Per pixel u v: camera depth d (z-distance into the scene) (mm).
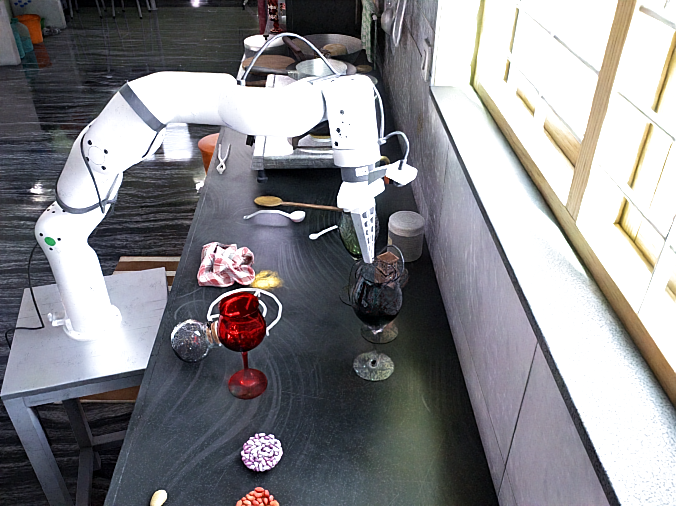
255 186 1775
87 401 2150
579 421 629
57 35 5991
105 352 1339
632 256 815
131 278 1560
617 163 828
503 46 1255
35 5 6059
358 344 1231
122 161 1023
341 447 1024
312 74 2034
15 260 2860
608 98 779
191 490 956
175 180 3524
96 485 1881
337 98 920
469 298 1102
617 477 569
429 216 1493
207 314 1304
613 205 866
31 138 3990
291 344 1229
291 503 938
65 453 1977
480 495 952
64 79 4937
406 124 1855
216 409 1090
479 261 1029
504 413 901
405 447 1025
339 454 1013
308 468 990
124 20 6481
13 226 3104
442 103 1352
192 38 5936
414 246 1443
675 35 731
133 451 1015
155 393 1120
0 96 4613
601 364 690
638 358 698
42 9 6084
